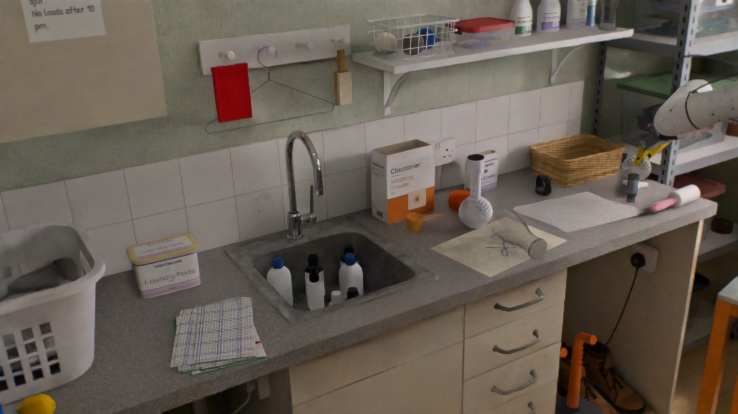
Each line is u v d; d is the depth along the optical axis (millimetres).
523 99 2550
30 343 1472
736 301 1865
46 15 1414
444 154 2402
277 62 2003
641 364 2724
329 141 2190
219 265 2003
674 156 2485
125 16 1491
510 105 2527
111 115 1542
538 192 2407
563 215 2251
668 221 2192
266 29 1976
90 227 1895
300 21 2020
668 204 2238
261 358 1575
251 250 2081
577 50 2618
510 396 2133
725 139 2759
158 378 1520
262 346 1617
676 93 2102
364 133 2247
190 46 1882
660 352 2628
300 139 1929
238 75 1887
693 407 2731
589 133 2798
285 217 2197
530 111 2587
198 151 1989
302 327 1690
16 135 1457
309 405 1733
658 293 2573
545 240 2085
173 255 1827
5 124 1440
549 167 2485
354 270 1984
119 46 1504
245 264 1998
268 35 1963
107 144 1854
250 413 2074
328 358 1716
